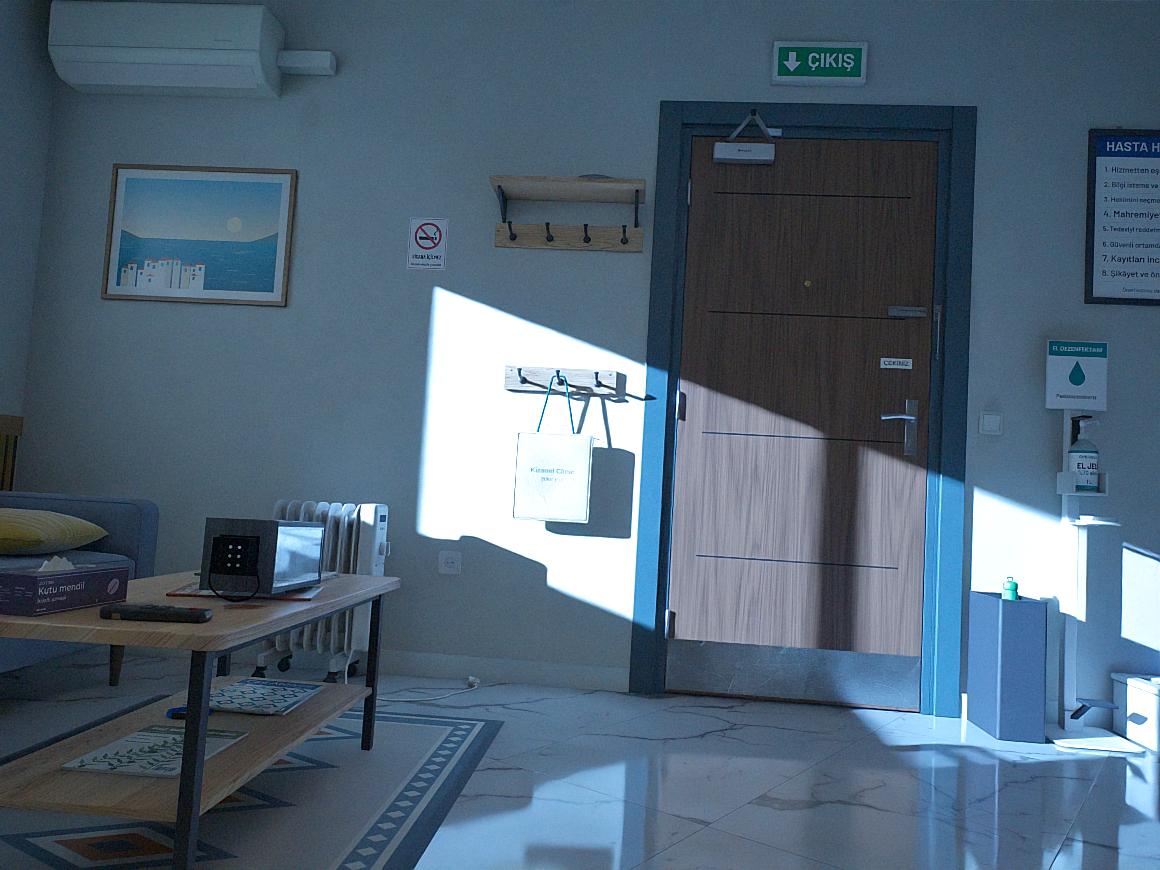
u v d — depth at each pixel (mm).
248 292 3293
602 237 3193
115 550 2733
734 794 2051
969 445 3059
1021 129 3123
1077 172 3097
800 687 3044
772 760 2347
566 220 3227
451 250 3252
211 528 1669
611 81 3251
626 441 3152
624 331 3181
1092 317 3058
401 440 3216
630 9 3265
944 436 3050
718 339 3154
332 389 3249
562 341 3196
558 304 3207
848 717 2897
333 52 3343
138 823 1670
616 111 3241
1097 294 3053
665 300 3159
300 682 2225
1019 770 2400
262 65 3180
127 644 1306
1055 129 3113
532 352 3201
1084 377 2953
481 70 3293
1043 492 3029
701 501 3118
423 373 3227
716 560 3099
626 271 3196
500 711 2700
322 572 2185
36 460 3318
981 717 2839
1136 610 2978
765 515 3097
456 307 3235
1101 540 3003
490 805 1884
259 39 3155
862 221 3144
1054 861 1766
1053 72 3128
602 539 3133
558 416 3177
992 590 3018
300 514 2944
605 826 1802
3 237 3196
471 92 3290
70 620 1356
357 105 3320
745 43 3222
